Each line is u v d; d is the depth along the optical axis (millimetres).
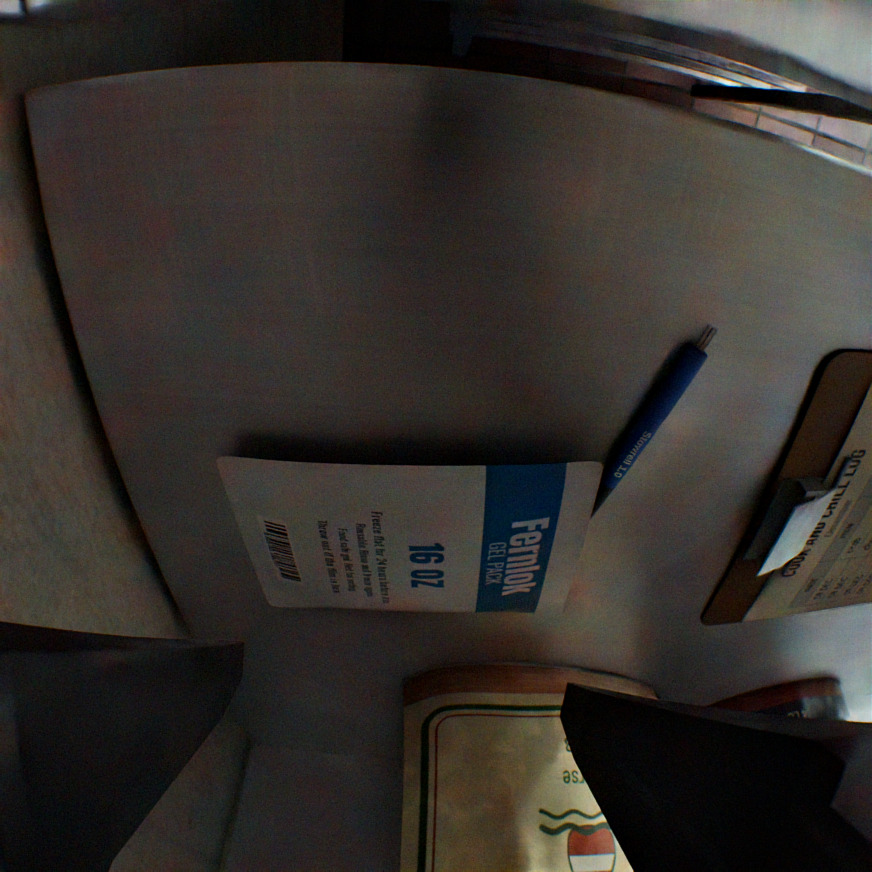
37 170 160
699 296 196
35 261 184
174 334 208
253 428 239
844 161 157
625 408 230
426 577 264
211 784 411
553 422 236
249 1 341
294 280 195
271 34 406
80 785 55
